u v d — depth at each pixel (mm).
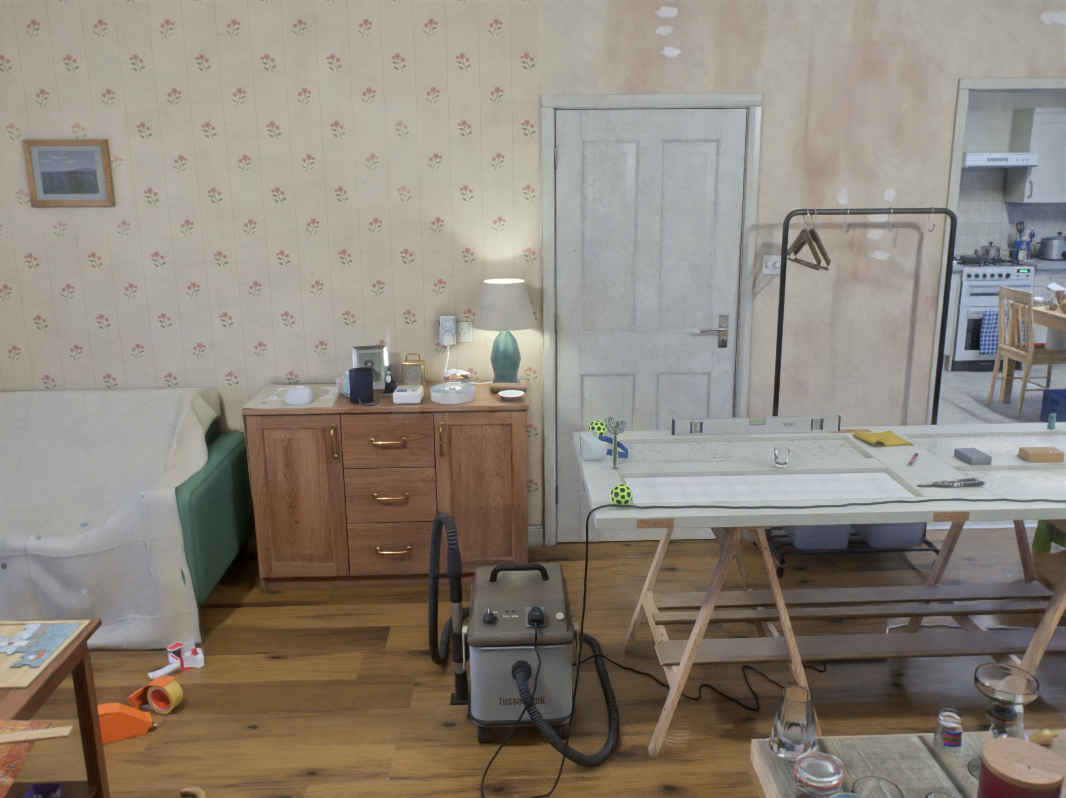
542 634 2694
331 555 3786
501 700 2734
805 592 3217
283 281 3937
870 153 3910
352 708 2992
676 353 4089
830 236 3989
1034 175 7658
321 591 3824
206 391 3902
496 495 3746
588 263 3983
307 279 3939
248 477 3972
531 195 3893
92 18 3656
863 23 3782
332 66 3736
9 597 3292
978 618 3551
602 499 2585
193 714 2967
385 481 3711
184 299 3938
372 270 3942
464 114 3803
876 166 3924
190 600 3361
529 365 4071
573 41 3752
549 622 2722
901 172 3935
